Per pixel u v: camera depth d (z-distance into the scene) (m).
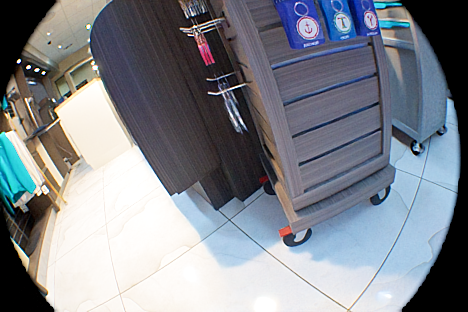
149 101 0.618
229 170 0.852
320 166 0.484
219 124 0.773
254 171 0.924
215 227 0.867
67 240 1.152
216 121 0.764
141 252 0.870
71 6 2.108
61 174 2.208
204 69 0.684
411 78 0.552
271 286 0.558
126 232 1.033
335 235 0.616
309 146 0.453
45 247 1.065
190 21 0.601
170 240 0.885
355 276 0.459
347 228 0.614
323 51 0.362
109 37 0.482
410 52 0.484
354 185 0.528
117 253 0.906
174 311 0.566
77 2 2.131
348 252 0.540
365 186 0.505
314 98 0.399
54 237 1.254
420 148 0.630
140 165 1.737
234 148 0.836
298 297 0.490
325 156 0.471
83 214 1.397
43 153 1.977
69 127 1.889
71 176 2.550
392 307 0.300
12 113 1.734
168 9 0.547
